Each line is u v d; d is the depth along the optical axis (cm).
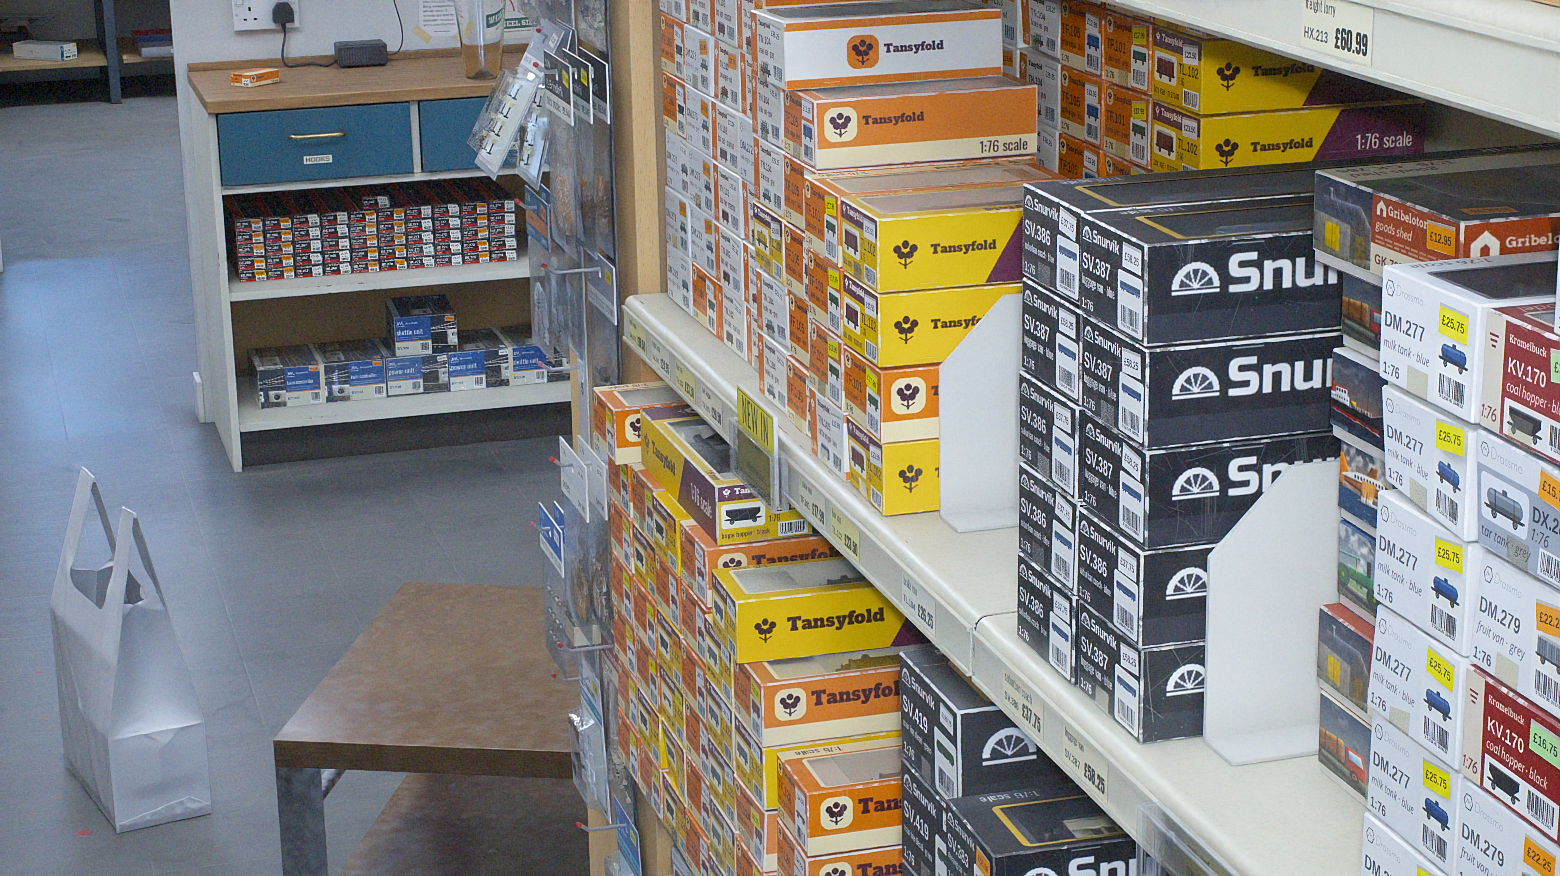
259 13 629.0
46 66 1092.5
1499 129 165.6
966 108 178.6
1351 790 126.5
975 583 155.5
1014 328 164.8
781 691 185.6
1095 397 133.8
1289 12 108.0
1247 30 111.7
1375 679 111.9
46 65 1092.4
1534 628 100.0
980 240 164.4
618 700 231.2
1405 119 170.6
